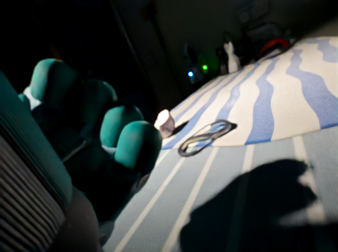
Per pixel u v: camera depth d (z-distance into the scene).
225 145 0.169
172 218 0.112
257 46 0.849
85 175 0.072
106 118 0.075
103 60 2.619
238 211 0.096
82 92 0.074
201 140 0.204
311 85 0.221
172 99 1.418
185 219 0.107
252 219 0.089
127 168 0.066
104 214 0.060
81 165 0.074
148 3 1.153
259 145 0.147
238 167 0.132
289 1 0.852
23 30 1.669
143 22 1.246
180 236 0.097
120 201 0.064
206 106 0.351
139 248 0.101
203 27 1.076
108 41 2.779
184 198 0.125
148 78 1.439
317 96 0.185
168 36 1.205
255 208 0.094
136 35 1.317
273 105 0.211
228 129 0.191
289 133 0.143
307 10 0.838
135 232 0.114
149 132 0.066
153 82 1.433
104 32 2.702
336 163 0.100
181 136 0.245
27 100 0.073
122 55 2.954
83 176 0.072
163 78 1.372
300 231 0.075
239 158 0.142
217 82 0.611
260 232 0.081
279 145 0.136
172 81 1.346
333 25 0.822
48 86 0.068
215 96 0.404
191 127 0.266
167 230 0.105
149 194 0.148
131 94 2.952
